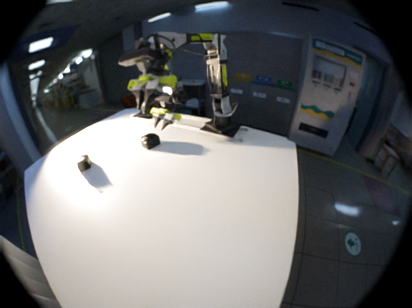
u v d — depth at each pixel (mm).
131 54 294
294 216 355
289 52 1806
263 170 526
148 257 283
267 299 190
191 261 281
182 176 512
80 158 524
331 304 395
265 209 388
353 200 1122
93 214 366
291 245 286
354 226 864
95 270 230
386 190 1052
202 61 2706
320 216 1077
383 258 409
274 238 311
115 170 540
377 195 1052
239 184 474
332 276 584
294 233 312
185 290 224
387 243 495
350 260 616
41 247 222
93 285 197
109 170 540
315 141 1820
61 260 219
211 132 729
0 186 1068
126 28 2857
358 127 1967
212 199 429
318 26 1217
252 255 283
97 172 529
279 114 2194
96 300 168
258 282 227
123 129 863
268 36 1812
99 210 381
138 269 255
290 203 394
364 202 1047
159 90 372
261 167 540
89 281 202
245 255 285
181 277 249
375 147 1575
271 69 2166
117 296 191
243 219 368
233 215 381
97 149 679
